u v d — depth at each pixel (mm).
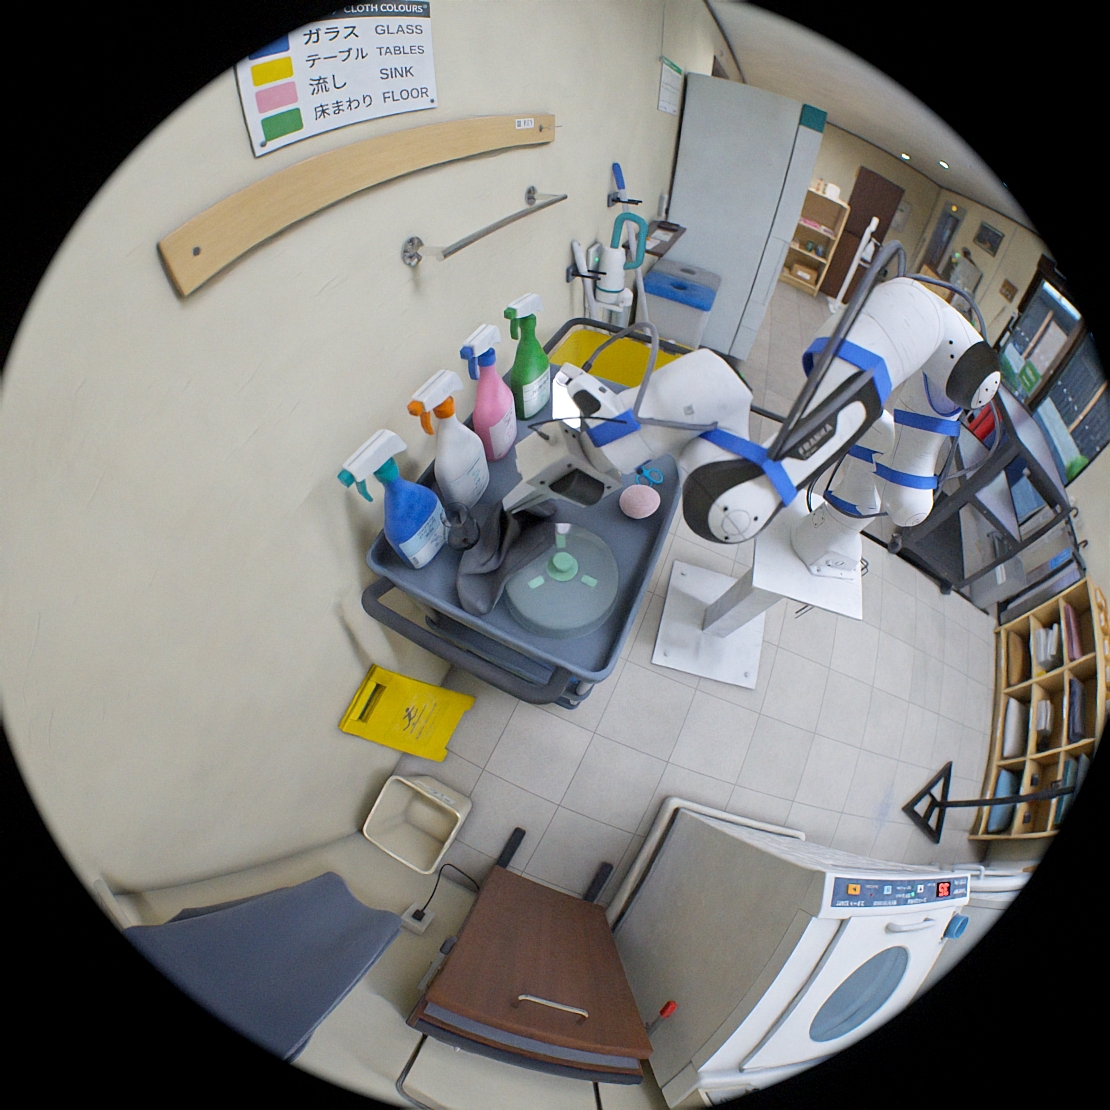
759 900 458
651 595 1548
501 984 376
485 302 683
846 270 2765
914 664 1350
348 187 273
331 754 772
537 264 779
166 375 220
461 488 631
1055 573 956
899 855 908
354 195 299
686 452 417
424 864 877
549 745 1287
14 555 88
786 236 1327
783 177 1050
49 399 97
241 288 252
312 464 479
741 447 347
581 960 534
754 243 1459
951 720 1181
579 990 408
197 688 366
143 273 138
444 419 528
